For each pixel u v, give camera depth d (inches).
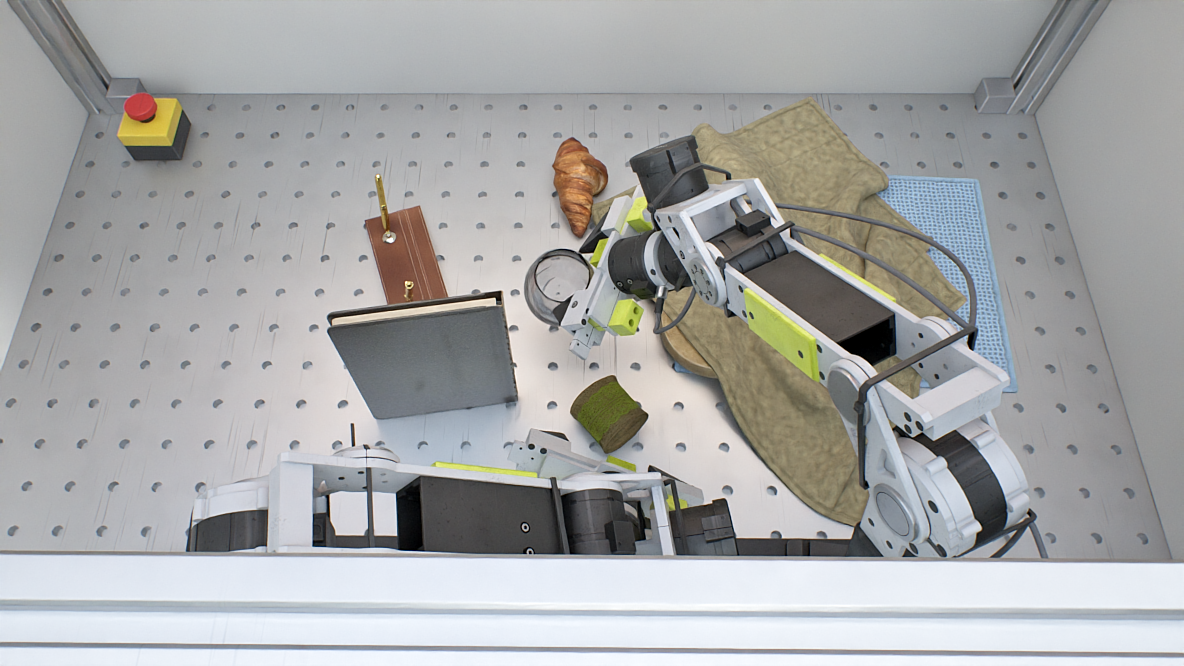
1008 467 21.67
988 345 42.59
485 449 40.52
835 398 23.00
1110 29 42.35
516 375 42.26
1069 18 43.26
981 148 48.38
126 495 39.69
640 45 47.21
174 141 47.71
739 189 29.09
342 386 42.10
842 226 44.02
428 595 9.53
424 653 9.25
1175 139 37.69
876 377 21.50
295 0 44.74
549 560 9.69
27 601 9.57
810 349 23.64
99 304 44.37
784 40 46.79
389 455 22.13
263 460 40.40
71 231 46.48
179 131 48.30
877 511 23.51
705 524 27.52
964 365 21.76
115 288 44.80
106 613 9.82
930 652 9.23
